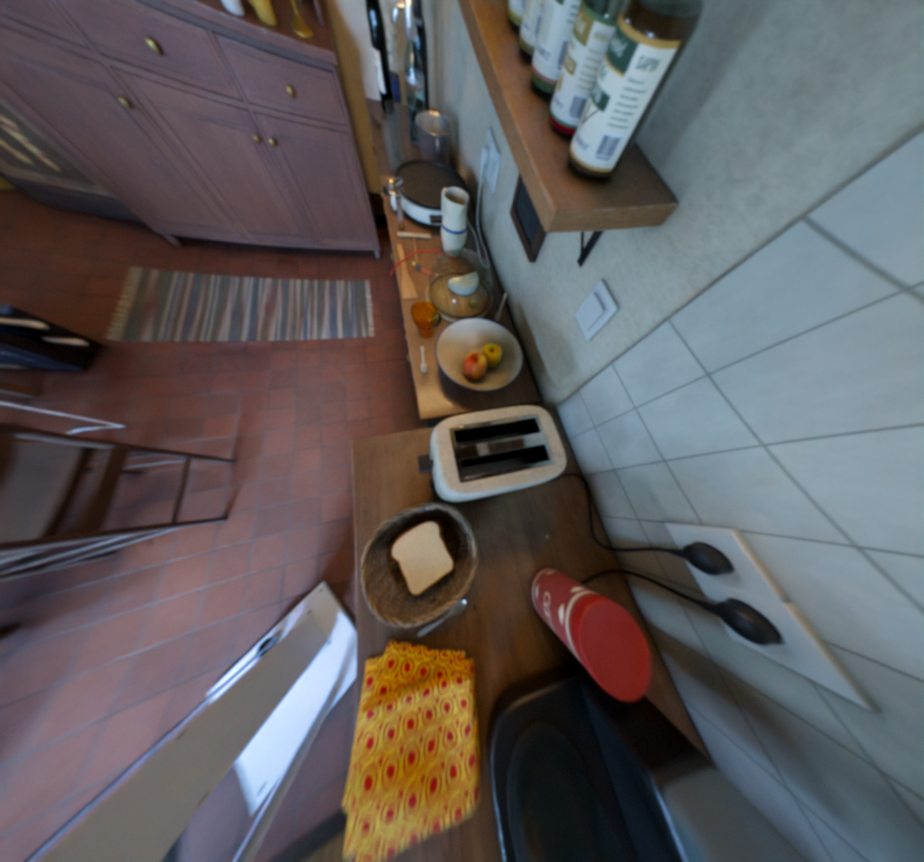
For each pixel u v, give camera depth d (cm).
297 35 122.9
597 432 50.9
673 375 34.7
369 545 40.9
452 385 68.9
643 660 31.6
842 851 32.6
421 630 42.6
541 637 44.8
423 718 37.9
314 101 134.4
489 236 93.7
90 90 131.1
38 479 83.4
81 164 148.4
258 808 94.1
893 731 26.4
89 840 50.0
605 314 44.3
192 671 102.7
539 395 73.9
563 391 61.4
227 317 164.5
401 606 40.5
